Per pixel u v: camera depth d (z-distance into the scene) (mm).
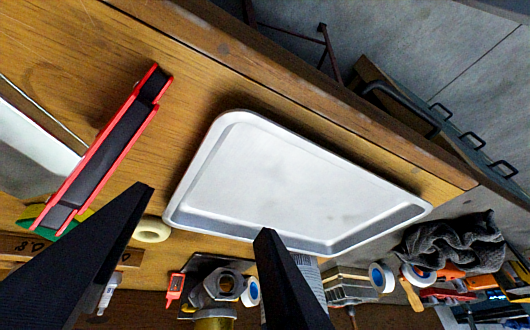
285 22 894
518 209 322
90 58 133
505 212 327
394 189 218
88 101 153
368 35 950
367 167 227
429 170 238
